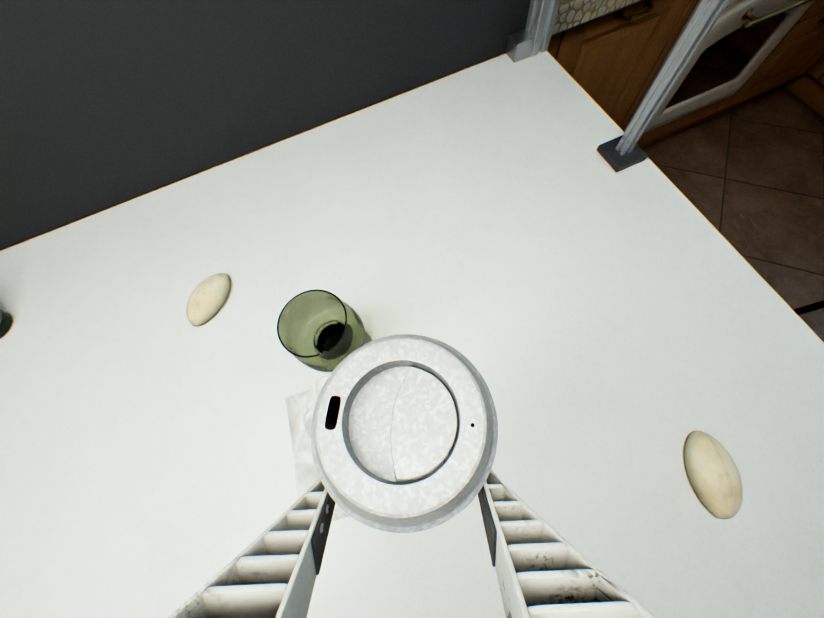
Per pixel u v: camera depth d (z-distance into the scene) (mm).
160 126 556
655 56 1104
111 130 533
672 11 974
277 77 566
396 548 407
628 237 530
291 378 492
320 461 115
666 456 419
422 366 130
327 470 112
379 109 674
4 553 439
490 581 388
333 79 606
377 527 121
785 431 418
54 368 527
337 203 599
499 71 686
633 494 407
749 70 1331
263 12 486
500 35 666
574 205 559
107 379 514
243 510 435
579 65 1005
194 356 516
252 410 480
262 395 486
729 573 374
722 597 367
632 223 538
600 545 392
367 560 404
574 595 98
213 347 519
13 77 438
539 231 546
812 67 1621
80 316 557
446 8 583
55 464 474
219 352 515
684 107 1364
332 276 547
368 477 111
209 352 516
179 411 487
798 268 1428
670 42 1078
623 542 391
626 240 528
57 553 434
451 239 554
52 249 613
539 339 483
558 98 647
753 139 1680
